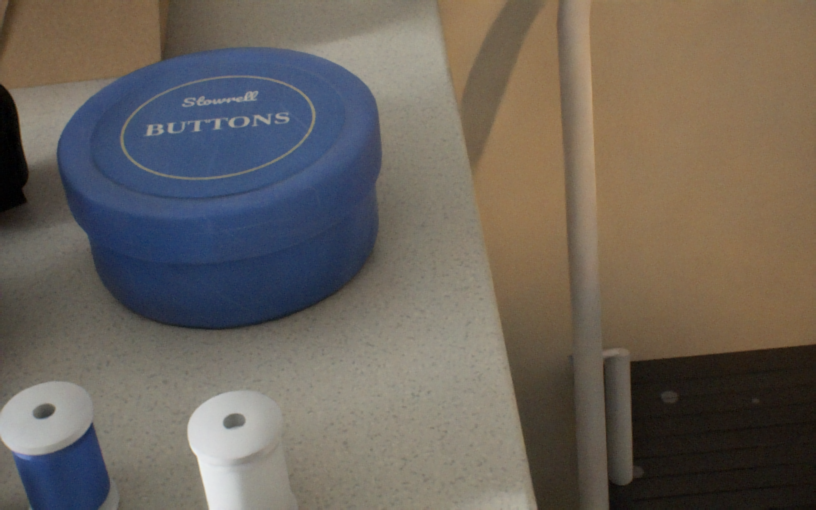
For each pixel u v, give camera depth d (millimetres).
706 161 971
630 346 1079
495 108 932
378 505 396
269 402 374
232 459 358
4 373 459
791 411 1026
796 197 997
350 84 498
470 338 456
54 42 614
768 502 950
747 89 936
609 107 937
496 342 454
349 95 492
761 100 942
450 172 544
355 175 459
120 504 404
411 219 518
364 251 489
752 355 1082
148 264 455
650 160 968
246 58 523
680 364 1079
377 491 401
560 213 992
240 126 480
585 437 933
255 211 435
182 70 520
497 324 463
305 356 455
